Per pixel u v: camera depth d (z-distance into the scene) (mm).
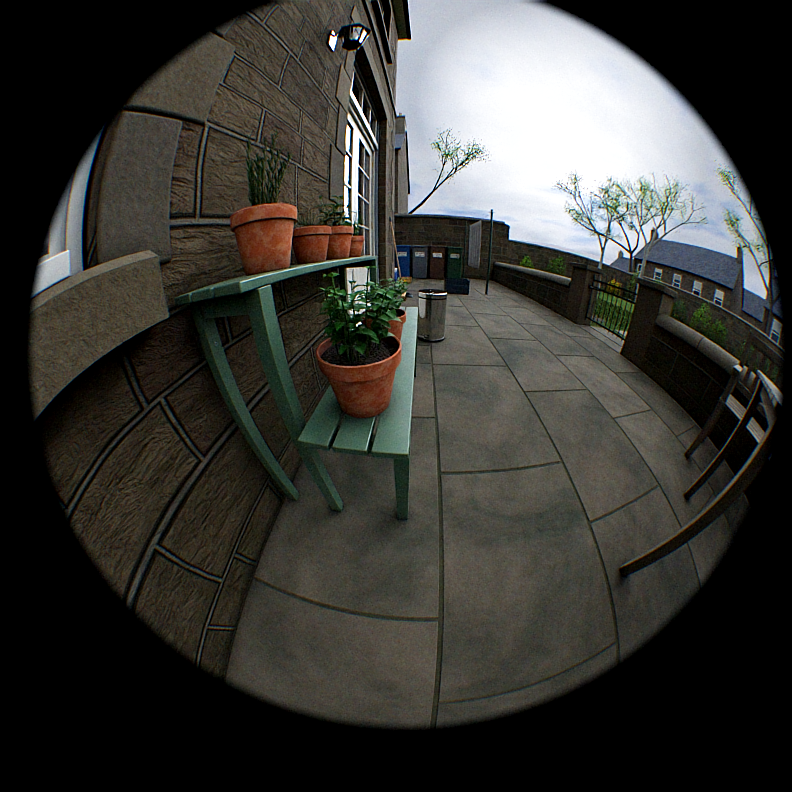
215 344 332
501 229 5747
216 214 303
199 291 232
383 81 1190
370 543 498
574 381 1285
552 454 771
